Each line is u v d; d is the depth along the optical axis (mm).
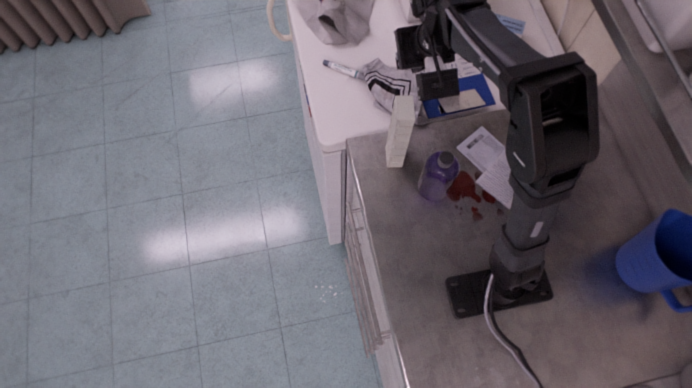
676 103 522
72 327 1675
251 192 1876
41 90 2040
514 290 787
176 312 1700
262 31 2172
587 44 1038
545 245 684
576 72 517
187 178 1895
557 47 1102
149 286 1733
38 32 2037
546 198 581
